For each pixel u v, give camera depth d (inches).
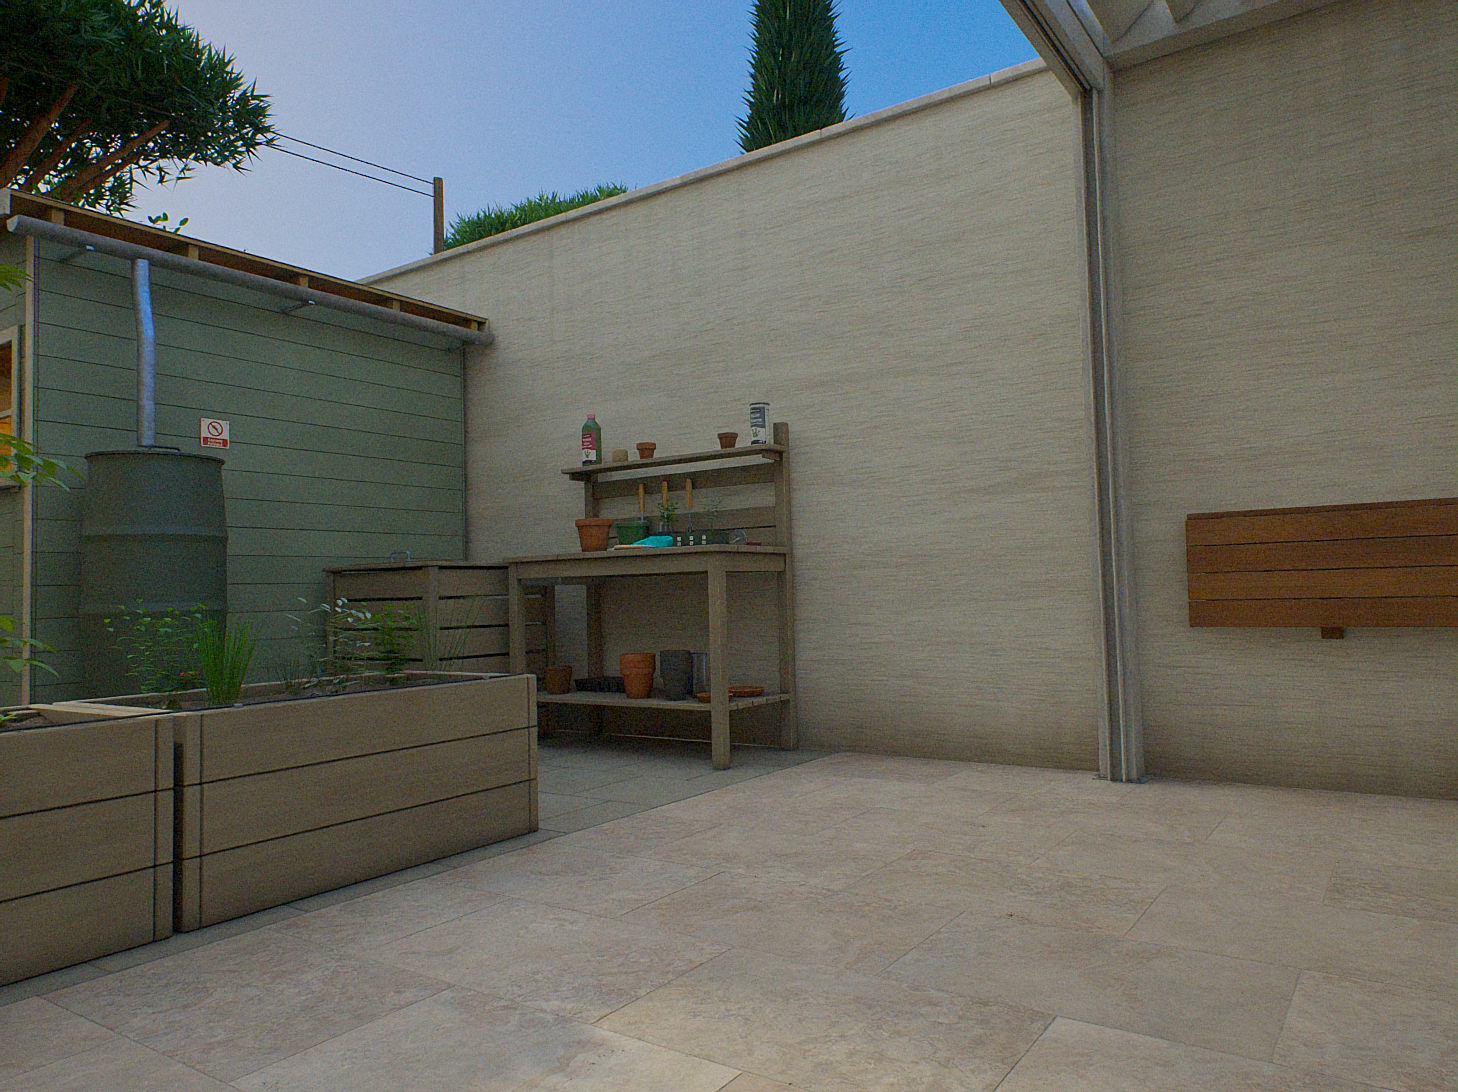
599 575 165.37
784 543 167.90
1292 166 129.61
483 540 214.64
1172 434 136.83
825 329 168.20
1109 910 81.35
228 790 85.08
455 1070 56.67
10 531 152.35
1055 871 92.72
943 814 117.05
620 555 161.40
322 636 185.84
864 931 77.73
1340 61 126.95
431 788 102.09
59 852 74.60
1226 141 134.10
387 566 172.84
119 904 77.76
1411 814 111.82
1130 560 136.06
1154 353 138.44
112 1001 68.16
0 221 155.65
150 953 77.36
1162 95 138.86
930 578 156.24
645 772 149.75
